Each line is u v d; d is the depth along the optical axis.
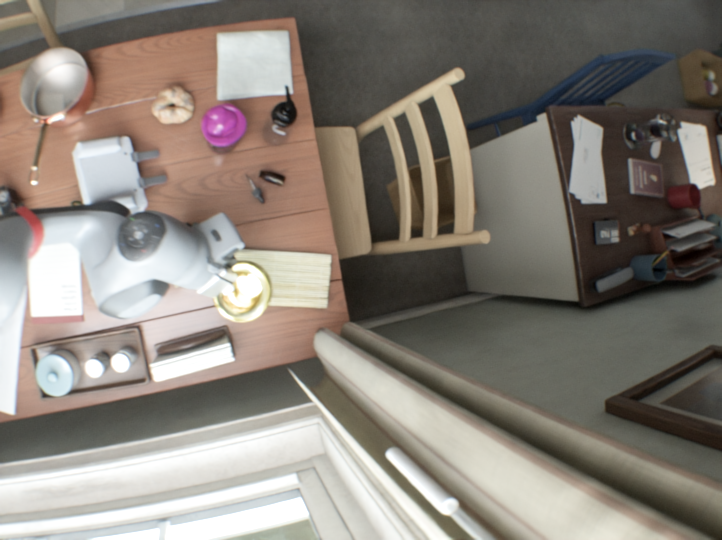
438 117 1.990
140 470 0.794
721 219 1.524
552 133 1.300
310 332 1.096
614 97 2.311
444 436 0.402
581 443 0.309
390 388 0.536
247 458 0.857
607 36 2.305
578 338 1.103
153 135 0.975
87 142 0.840
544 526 0.263
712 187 1.538
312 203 1.090
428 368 0.564
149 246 0.576
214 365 0.947
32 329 0.899
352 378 0.669
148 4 1.603
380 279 1.929
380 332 1.672
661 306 1.199
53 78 0.889
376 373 0.588
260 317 1.061
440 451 0.408
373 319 1.878
